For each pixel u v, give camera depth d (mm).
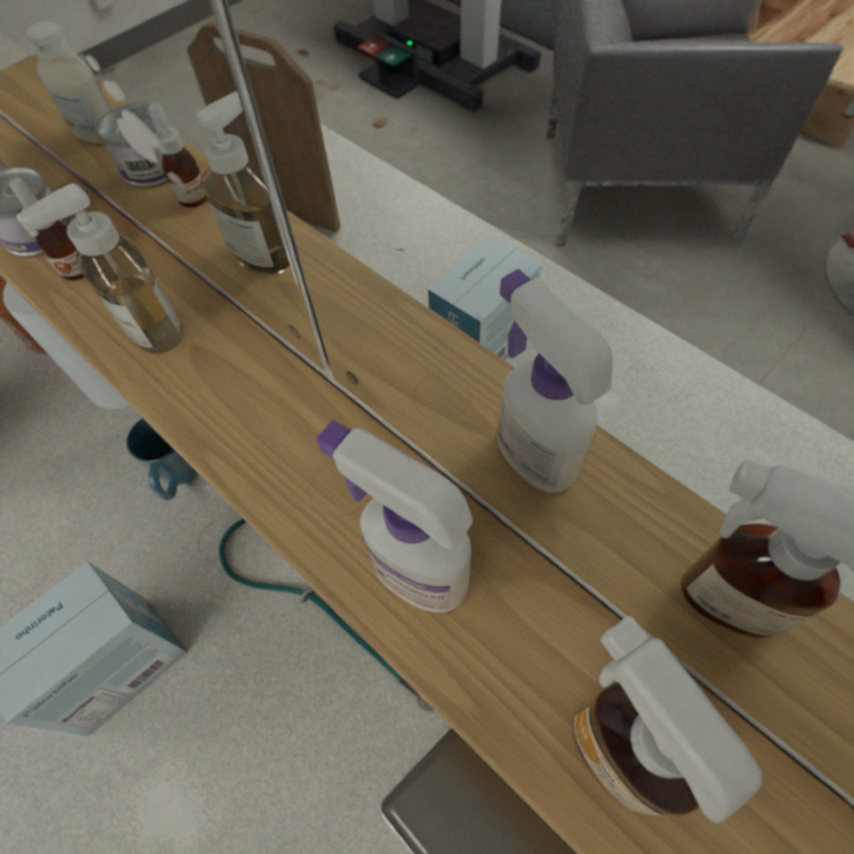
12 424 976
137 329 557
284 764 728
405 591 439
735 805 268
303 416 556
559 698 435
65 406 989
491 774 714
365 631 462
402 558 385
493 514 510
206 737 745
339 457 337
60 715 672
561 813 401
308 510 511
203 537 871
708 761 267
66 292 641
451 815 696
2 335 1066
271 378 578
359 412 557
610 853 390
